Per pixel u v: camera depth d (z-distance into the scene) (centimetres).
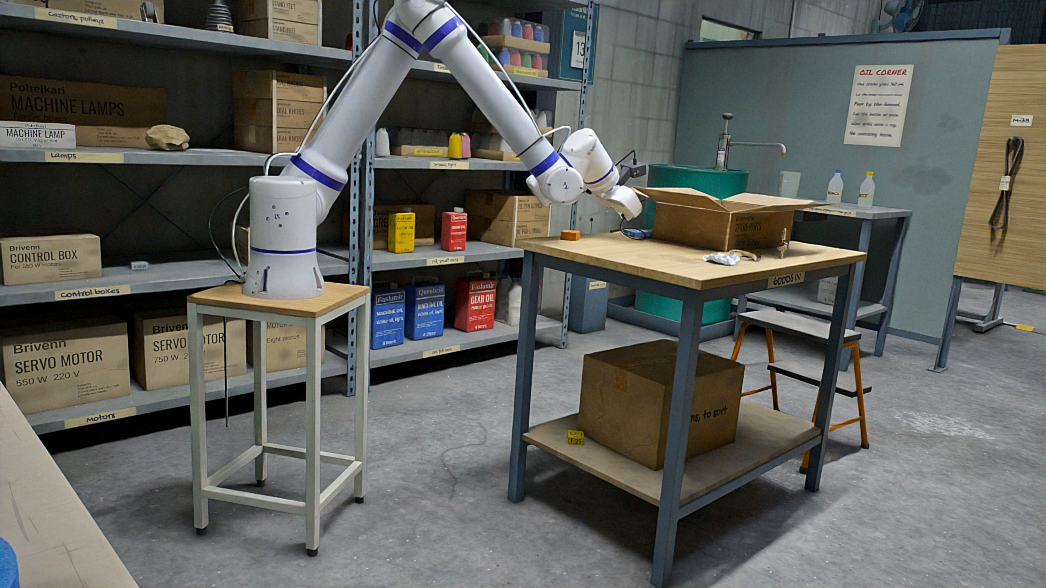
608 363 203.1
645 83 458.1
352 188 272.9
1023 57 343.3
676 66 476.3
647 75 457.9
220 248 294.9
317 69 308.0
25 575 32.8
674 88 479.5
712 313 424.1
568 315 409.8
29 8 195.6
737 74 451.4
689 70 475.4
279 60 285.5
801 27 576.3
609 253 186.9
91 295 219.8
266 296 176.8
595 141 201.2
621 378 199.4
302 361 280.7
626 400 198.7
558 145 416.0
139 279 233.0
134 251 272.9
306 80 263.0
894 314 398.9
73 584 32.4
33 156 202.8
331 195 197.3
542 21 369.2
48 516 37.6
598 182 206.5
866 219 352.3
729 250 202.9
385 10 324.3
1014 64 346.1
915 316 391.3
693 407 198.2
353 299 188.3
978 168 361.1
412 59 193.6
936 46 371.1
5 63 235.2
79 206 257.6
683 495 181.1
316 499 179.7
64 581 32.6
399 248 309.8
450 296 383.2
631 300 473.0
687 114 479.8
